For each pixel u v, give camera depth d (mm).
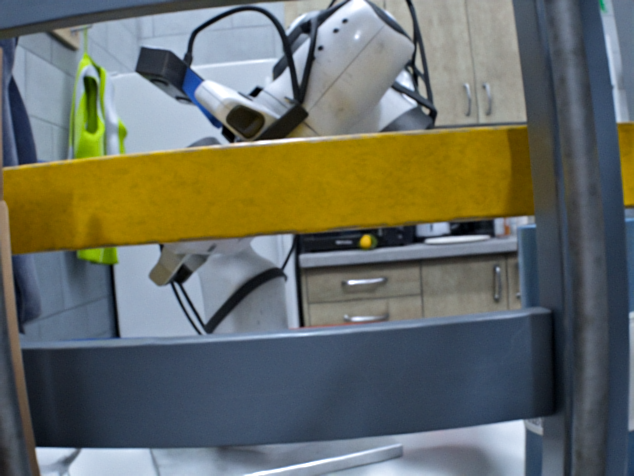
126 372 323
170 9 332
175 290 919
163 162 394
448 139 395
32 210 394
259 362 323
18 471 247
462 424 325
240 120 513
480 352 324
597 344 247
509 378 325
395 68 551
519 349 324
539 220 339
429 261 2476
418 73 770
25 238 394
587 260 247
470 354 324
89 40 2308
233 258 801
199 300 2370
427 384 324
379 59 536
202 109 575
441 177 396
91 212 394
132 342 325
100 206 394
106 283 2379
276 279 807
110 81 2081
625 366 310
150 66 530
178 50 3042
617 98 2909
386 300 2475
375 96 554
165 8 329
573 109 247
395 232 2633
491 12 2721
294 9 2714
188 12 3041
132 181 394
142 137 2363
